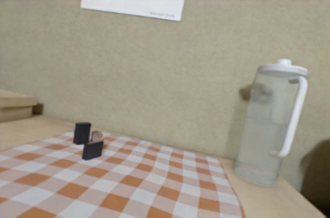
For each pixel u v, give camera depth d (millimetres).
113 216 209
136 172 326
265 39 478
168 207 245
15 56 599
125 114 554
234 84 498
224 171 410
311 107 473
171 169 367
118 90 552
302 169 487
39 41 581
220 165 444
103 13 541
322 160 478
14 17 588
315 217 292
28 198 212
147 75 534
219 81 504
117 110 557
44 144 369
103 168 318
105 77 555
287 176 495
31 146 349
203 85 511
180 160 427
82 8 550
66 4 557
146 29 524
